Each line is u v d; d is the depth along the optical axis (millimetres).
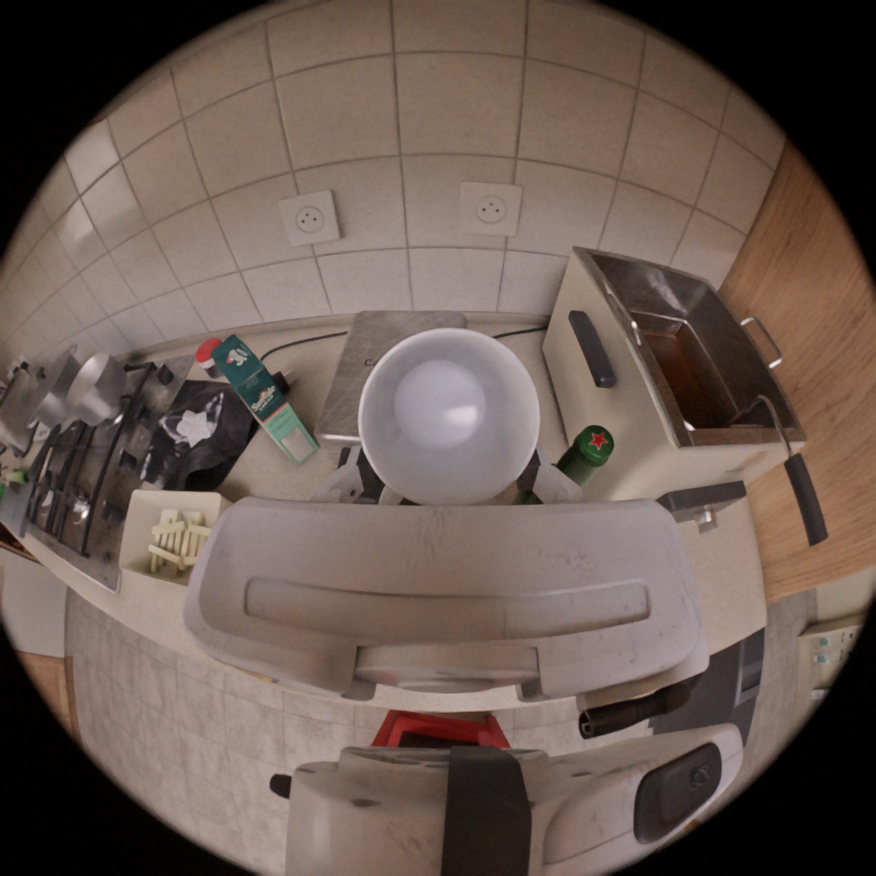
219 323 531
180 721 739
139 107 114
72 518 346
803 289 198
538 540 106
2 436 317
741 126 122
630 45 99
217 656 65
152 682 814
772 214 202
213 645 66
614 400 283
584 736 63
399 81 200
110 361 413
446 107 234
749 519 345
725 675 527
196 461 378
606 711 65
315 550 105
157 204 277
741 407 296
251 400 286
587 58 139
